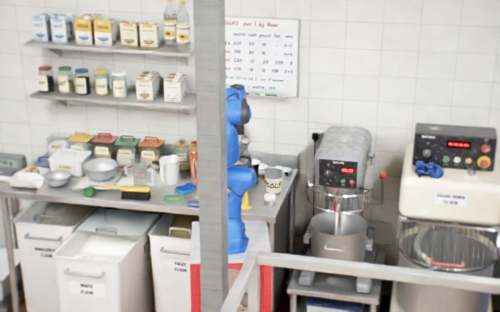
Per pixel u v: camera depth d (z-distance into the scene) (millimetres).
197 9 1777
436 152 4086
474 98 4397
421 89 4446
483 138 4006
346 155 4136
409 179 3999
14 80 5031
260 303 4233
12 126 5152
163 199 4357
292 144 4743
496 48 4279
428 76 4412
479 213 3959
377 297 4321
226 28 4569
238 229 3796
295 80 4581
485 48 4292
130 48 4526
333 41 4466
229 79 4674
